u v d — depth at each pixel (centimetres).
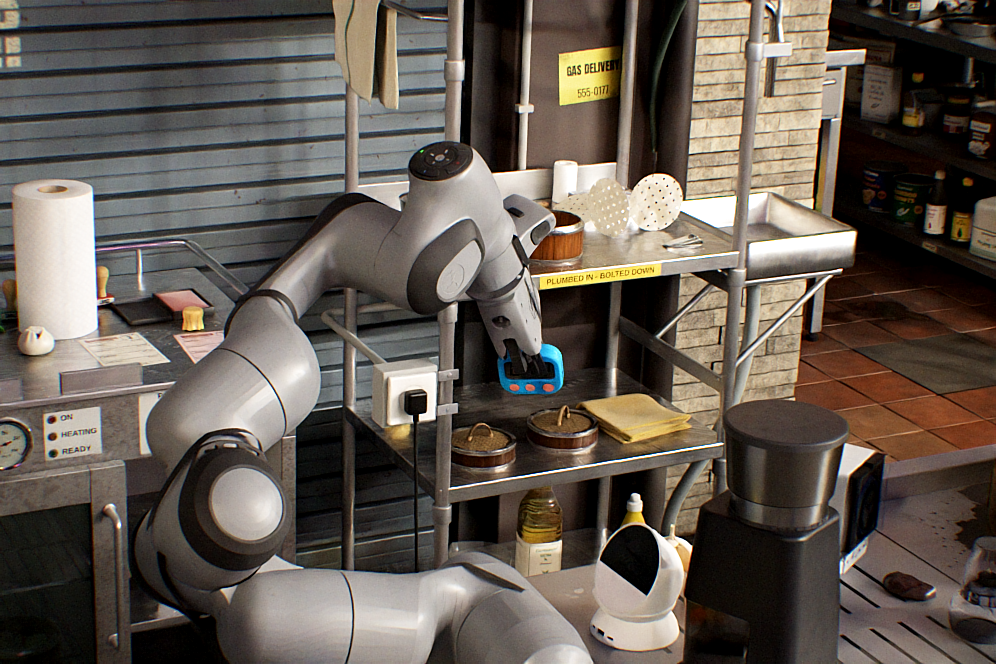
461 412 369.2
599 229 354.6
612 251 344.3
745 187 343.1
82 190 305.8
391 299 204.1
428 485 338.7
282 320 192.1
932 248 644.3
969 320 612.9
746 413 205.7
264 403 185.5
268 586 180.2
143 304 324.9
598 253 342.9
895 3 667.6
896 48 956.1
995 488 254.3
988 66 982.9
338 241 205.6
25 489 286.1
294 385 188.0
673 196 356.9
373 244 203.3
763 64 393.2
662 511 409.4
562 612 230.1
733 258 347.1
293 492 309.7
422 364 326.5
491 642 187.2
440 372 326.5
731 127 394.7
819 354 577.4
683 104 378.7
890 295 635.0
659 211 356.9
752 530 203.9
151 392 293.0
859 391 548.6
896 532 255.0
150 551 181.3
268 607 178.8
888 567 244.9
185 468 181.1
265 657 179.1
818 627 208.4
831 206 574.0
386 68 326.8
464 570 195.0
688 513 422.1
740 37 388.7
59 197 301.4
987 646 225.8
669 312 393.1
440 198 201.5
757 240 352.5
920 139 649.9
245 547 174.0
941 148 638.6
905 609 234.0
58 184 308.7
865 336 594.7
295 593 180.4
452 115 312.6
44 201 300.1
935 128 660.4
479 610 191.5
